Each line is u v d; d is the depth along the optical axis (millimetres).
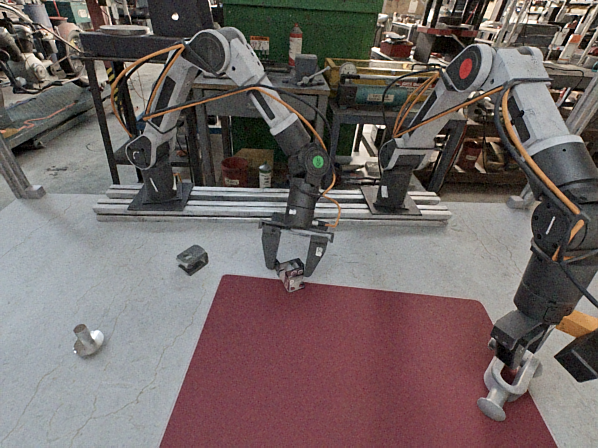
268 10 1611
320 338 497
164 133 610
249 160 1772
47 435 373
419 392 436
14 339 471
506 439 394
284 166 1974
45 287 554
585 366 299
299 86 1252
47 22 4919
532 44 2161
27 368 437
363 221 753
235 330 501
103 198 796
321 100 1271
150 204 706
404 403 423
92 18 2973
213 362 455
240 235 704
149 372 441
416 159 682
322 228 629
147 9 8525
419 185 1734
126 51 1508
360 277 616
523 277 372
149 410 401
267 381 437
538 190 337
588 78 1882
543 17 2257
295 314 533
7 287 550
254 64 501
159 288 566
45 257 615
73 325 495
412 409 417
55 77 3086
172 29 1516
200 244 671
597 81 672
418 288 601
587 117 705
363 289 587
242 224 738
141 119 2222
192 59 484
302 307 545
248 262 634
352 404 418
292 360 465
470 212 837
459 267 656
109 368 443
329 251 675
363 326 520
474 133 2102
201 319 517
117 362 450
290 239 702
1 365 438
